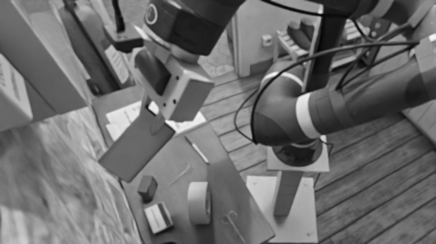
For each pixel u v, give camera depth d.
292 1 1.907
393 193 1.857
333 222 1.715
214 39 0.400
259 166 1.857
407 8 0.507
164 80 0.405
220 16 0.373
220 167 0.943
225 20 0.385
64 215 0.416
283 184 1.311
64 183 0.490
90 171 0.667
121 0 2.580
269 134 0.686
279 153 1.064
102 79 1.100
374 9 0.513
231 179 0.925
